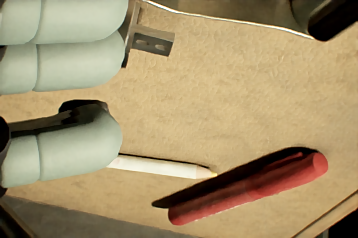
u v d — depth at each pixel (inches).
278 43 13.06
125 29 11.86
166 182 18.94
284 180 16.54
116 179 19.25
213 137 16.46
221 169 17.80
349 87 13.93
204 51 13.61
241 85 14.43
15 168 5.61
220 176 18.15
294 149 16.38
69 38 4.90
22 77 5.34
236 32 12.96
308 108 14.80
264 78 14.09
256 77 14.11
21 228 2.47
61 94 15.80
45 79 5.43
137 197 20.08
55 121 5.83
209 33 13.11
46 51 5.35
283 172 16.51
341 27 10.13
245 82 14.31
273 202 19.03
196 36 13.24
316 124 15.29
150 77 14.67
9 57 5.24
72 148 5.73
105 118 5.89
